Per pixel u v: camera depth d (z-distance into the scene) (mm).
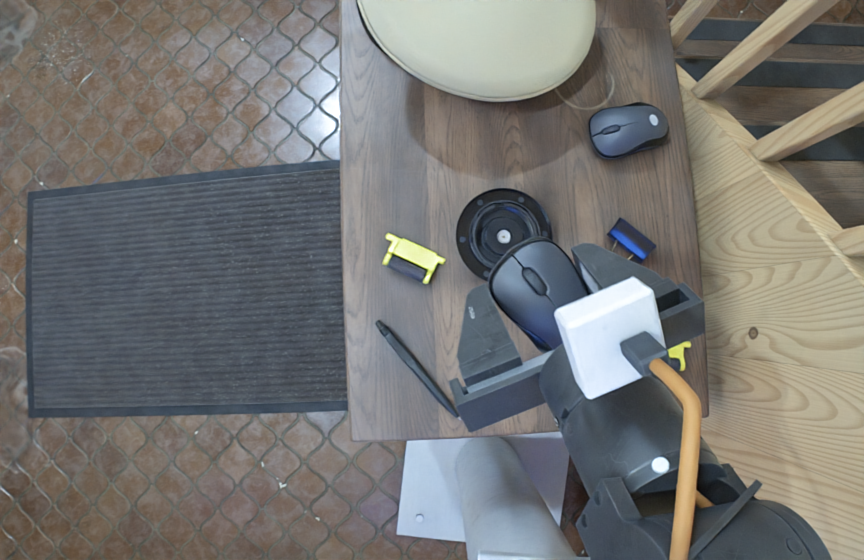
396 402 558
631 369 190
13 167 1225
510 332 564
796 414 448
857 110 363
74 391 1169
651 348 173
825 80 858
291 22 1255
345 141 582
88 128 1233
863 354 366
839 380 392
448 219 574
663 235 573
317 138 1228
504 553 520
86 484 1159
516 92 506
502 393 275
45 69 1248
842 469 387
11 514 1151
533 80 505
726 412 576
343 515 1156
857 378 372
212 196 1208
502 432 555
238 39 1251
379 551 1149
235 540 1151
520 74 499
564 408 243
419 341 563
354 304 567
